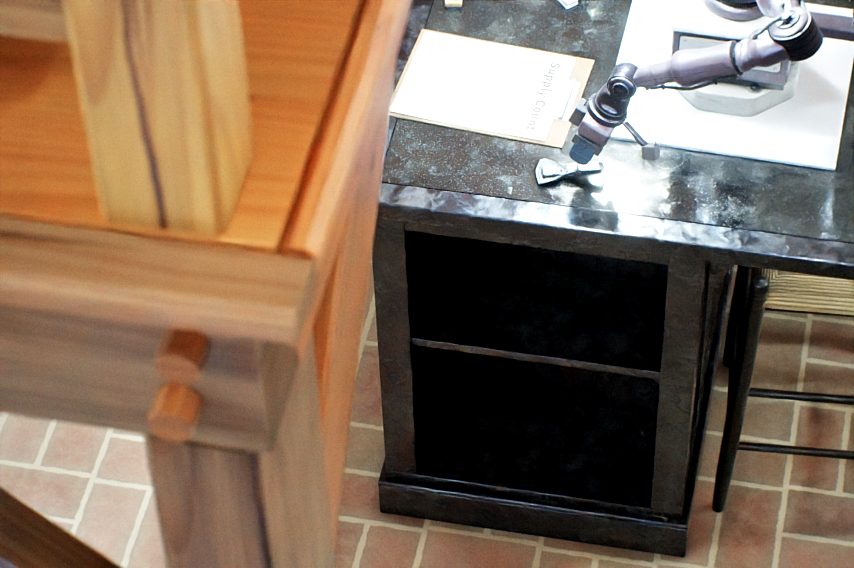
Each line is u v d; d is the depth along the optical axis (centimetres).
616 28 438.8
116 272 161.9
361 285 226.6
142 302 160.8
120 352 175.5
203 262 162.2
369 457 492.7
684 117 421.5
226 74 157.9
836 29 409.8
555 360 440.2
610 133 399.7
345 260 217.2
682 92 424.2
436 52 435.4
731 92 418.8
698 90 419.4
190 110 154.8
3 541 203.6
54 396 181.4
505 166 416.5
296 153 168.8
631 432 478.8
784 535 476.5
